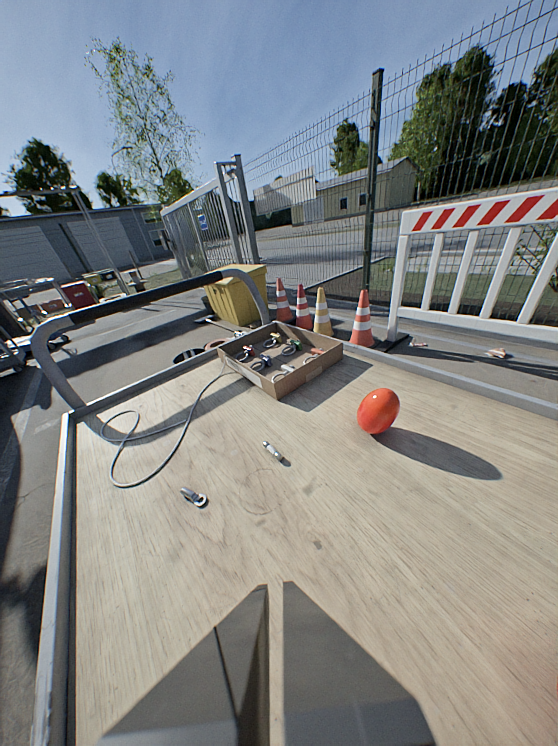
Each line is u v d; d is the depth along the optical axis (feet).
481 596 0.625
